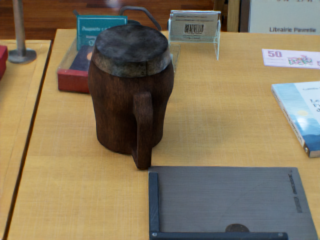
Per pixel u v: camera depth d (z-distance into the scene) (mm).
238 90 1210
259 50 1343
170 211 926
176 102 1167
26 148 1096
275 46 1361
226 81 1235
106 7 3674
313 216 932
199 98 1181
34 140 1057
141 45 964
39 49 1353
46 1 3715
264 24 2767
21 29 1281
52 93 1176
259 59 1311
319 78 1259
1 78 1249
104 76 950
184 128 1102
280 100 1163
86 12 3611
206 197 954
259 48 1351
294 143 1078
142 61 931
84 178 983
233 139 1081
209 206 938
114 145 1026
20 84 1237
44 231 886
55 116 1116
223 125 1114
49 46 1366
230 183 982
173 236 860
